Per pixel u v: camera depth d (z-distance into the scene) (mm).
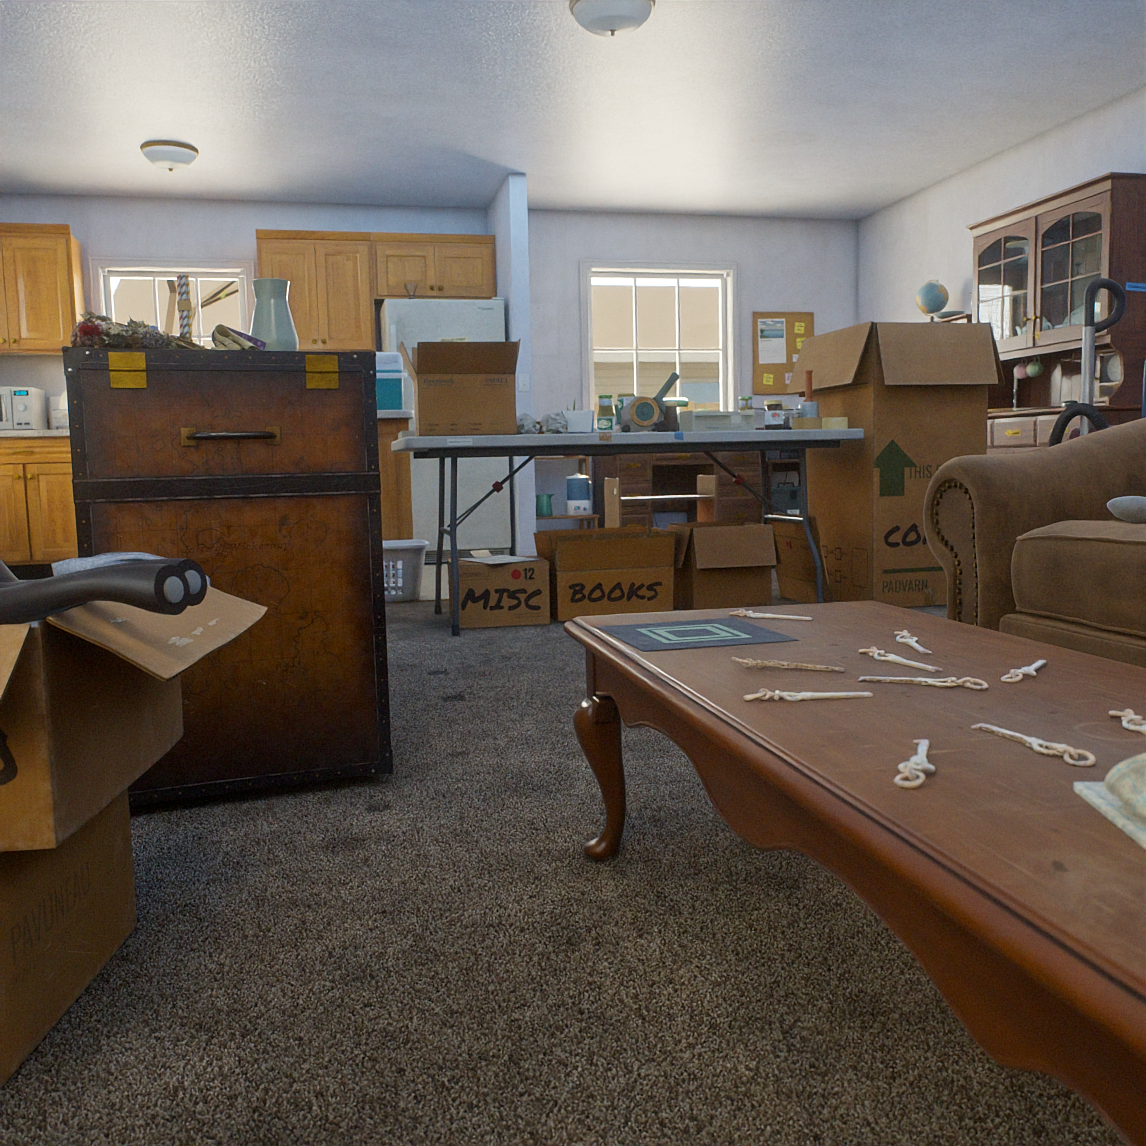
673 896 1520
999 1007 618
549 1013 1210
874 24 4394
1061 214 5343
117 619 1172
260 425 1943
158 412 1878
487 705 2757
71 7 4049
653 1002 1225
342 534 2015
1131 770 678
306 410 1971
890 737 906
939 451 4298
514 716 2634
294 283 6801
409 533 5245
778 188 7021
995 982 621
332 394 1986
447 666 3315
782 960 1318
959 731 920
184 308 2182
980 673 1161
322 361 1970
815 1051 1115
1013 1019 605
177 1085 1083
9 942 1104
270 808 1958
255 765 1992
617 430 7711
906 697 1055
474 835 1789
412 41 4452
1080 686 1085
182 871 1664
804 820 877
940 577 4353
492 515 6781
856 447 4358
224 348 1971
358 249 6872
